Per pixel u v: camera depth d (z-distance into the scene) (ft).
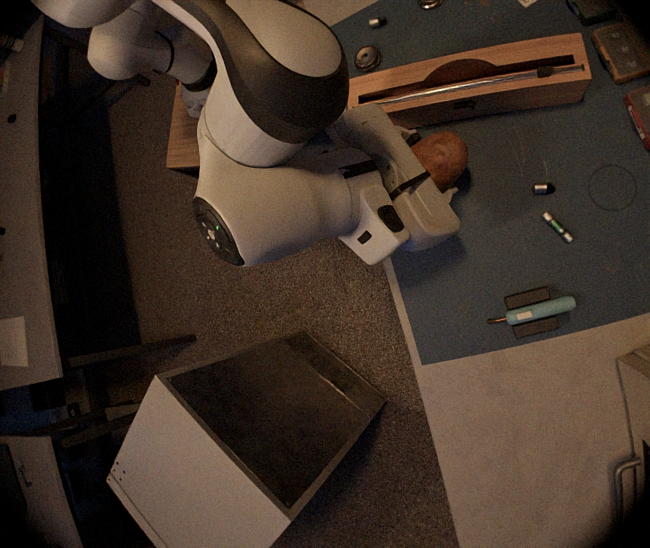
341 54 0.801
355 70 1.980
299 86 0.743
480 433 1.654
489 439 1.635
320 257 5.292
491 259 1.659
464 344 1.698
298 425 3.237
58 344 4.116
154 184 6.879
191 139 3.211
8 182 4.686
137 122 7.204
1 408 9.966
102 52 1.926
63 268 7.399
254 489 2.371
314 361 4.642
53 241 7.633
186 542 2.651
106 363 6.828
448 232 1.280
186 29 2.339
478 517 1.631
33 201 4.273
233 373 3.414
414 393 4.649
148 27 2.037
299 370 4.153
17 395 9.436
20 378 4.364
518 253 1.608
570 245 1.513
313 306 5.317
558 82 1.346
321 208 1.039
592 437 1.440
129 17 1.914
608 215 1.446
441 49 1.775
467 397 1.688
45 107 8.206
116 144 7.487
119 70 2.032
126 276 7.160
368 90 1.703
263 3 0.742
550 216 1.516
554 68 1.351
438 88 1.560
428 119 1.737
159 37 2.283
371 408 4.248
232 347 5.937
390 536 4.694
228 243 0.934
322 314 5.250
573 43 1.314
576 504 1.442
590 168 1.480
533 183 1.586
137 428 2.898
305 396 3.733
